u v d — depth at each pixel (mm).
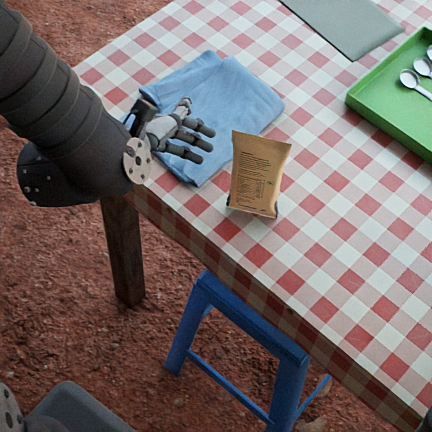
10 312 1762
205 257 1086
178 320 1771
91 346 1724
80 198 736
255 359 1725
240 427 1631
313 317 976
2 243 1864
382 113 1171
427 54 1235
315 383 1696
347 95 1162
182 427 1629
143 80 1192
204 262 1101
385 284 1008
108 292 1802
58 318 1762
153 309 1785
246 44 1247
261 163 936
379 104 1181
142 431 1620
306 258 1025
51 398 640
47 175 726
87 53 2242
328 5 1306
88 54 2239
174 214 1071
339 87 1203
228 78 1167
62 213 1921
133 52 1225
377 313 983
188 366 1704
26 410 1634
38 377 1678
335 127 1156
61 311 1772
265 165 937
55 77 618
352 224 1058
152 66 1210
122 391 1668
